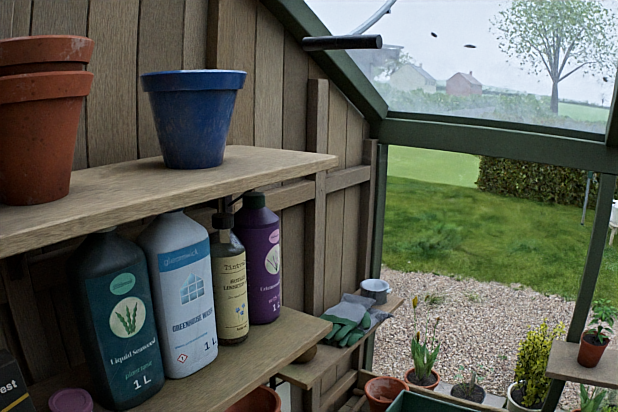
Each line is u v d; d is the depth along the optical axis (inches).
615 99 30.39
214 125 21.68
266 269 28.76
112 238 18.66
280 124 38.76
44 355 20.64
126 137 25.68
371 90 48.56
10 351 19.75
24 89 12.46
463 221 266.26
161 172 21.20
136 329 19.61
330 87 44.65
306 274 45.68
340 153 48.36
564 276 180.25
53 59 13.09
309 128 42.02
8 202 14.22
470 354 125.67
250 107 35.10
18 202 14.20
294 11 34.86
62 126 14.57
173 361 22.29
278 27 36.20
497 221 264.61
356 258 55.90
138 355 19.80
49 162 14.48
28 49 12.17
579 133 41.63
